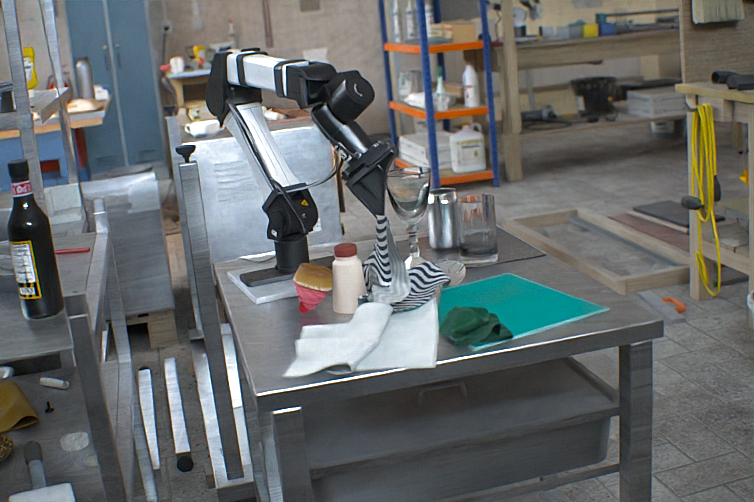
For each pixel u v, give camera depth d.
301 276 1.537
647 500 1.467
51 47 2.917
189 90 7.328
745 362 2.705
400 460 1.381
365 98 1.522
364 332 1.429
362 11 7.515
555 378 1.606
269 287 1.706
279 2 7.337
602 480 2.151
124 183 4.014
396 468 1.407
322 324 1.520
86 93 5.102
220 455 2.379
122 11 6.589
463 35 5.317
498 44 5.481
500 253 1.823
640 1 8.079
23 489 1.529
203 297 2.059
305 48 7.468
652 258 3.710
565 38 5.583
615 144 6.556
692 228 3.231
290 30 7.407
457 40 5.318
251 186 3.351
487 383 1.614
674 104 5.776
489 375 1.648
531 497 1.836
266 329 1.519
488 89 5.360
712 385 2.580
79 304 1.286
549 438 1.464
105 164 6.866
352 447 1.424
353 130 1.569
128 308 3.256
